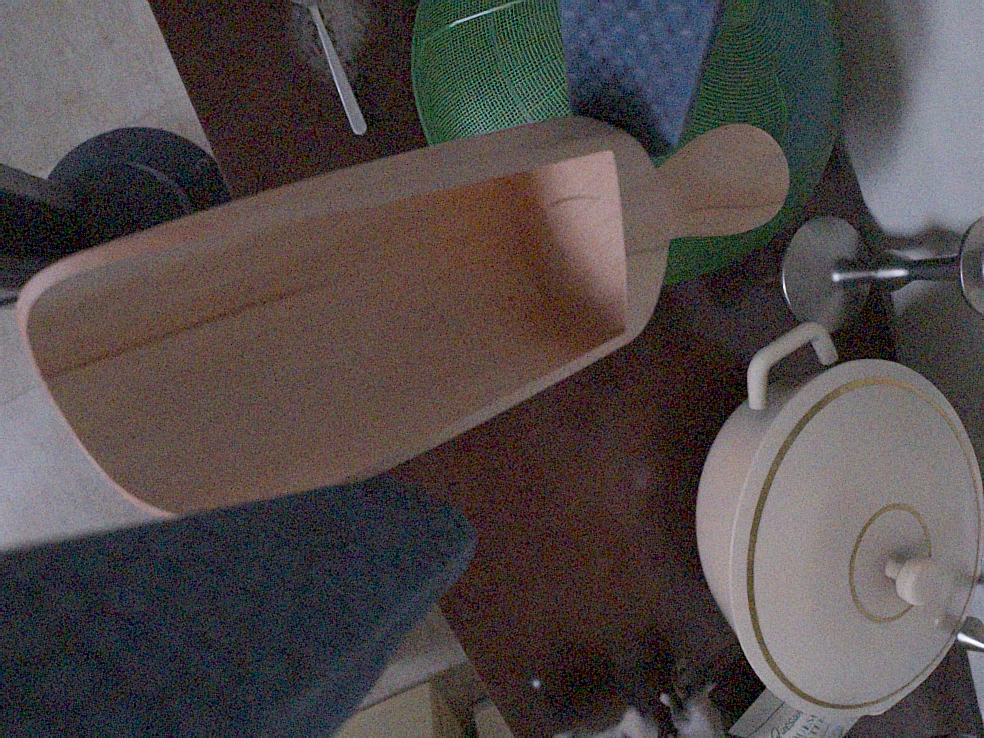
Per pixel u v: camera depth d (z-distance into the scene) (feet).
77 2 3.315
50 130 3.382
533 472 1.270
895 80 1.124
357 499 0.279
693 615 1.395
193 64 1.047
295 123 1.099
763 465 0.947
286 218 0.235
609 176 0.328
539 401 1.254
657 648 1.387
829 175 1.328
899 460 0.958
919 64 1.055
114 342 0.288
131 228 3.144
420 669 4.282
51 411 3.586
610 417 1.288
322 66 1.095
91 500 3.700
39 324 0.250
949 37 0.975
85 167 3.324
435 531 0.295
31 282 0.226
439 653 4.294
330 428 0.340
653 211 0.351
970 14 0.924
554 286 0.421
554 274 0.416
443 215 0.388
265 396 0.341
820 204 1.331
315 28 1.082
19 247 2.387
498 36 0.870
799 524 0.943
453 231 0.401
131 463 0.300
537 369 0.368
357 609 0.174
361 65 1.108
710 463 1.146
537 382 0.337
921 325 1.360
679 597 1.380
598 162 0.330
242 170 1.091
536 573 1.300
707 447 1.343
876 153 1.266
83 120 3.416
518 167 0.282
